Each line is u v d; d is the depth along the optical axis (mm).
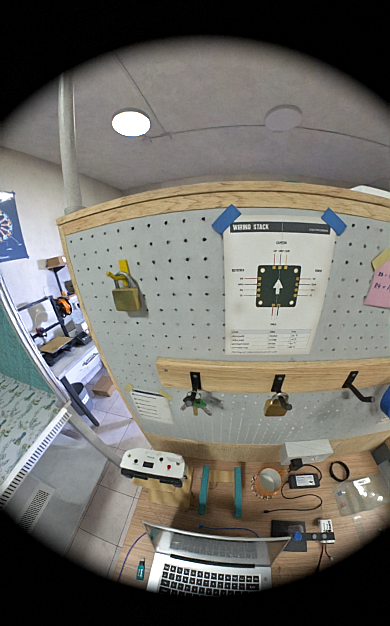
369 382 237
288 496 361
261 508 343
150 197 171
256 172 1900
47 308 1267
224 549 199
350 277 182
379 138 726
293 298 206
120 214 185
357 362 227
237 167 1775
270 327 230
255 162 1614
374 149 883
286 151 1297
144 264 214
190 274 213
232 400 321
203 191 163
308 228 165
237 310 225
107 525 578
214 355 270
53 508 487
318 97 559
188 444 459
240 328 237
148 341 275
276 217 166
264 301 214
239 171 1895
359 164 1211
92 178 1590
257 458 467
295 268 188
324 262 179
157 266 214
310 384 252
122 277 212
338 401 293
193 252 200
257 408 325
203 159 1563
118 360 311
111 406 1462
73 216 188
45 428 448
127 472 291
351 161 1203
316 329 224
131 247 205
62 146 148
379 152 895
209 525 312
